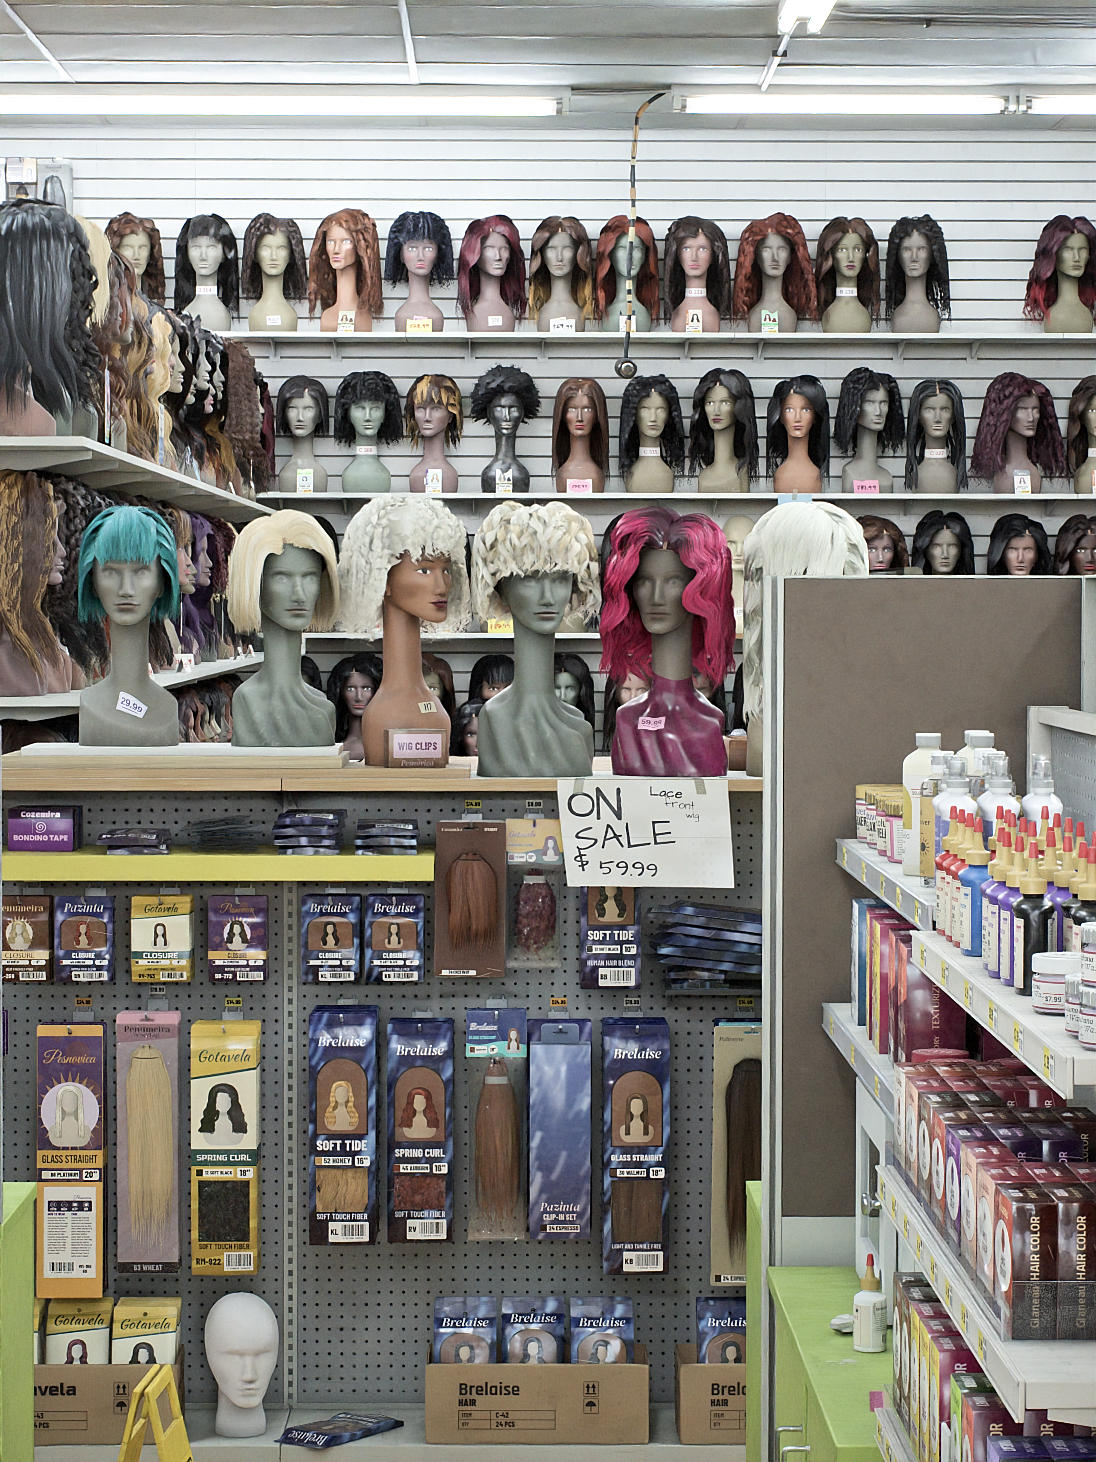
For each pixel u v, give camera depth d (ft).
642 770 24.095
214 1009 24.851
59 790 23.729
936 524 46.276
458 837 24.022
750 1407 19.432
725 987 24.159
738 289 45.959
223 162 46.733
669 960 24.067
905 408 46.936
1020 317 46.913
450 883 24.007
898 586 18.334
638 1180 24.042
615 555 24.057
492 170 46.774
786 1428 16.633
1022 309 46.909
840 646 18.341
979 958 13.247
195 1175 23.987
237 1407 23.997
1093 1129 12.680
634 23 38.263
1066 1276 10.991
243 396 39.976
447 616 24.584
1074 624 18.351
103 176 46.722
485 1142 24.095
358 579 24.050
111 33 39.112
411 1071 24.056
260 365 46.826
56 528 25.202
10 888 24.696
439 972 24.087
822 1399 15.318
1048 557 46.245
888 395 46.296
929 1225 13.006
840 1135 18.425
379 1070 24.878
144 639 24.174
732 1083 24.003
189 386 34.001
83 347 25.724
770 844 18.371
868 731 18.357
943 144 46.827
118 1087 23.995
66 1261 23.968
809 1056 18.410
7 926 23.974
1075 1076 10.387
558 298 46.230
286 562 23.869
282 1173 24.782
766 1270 18.442
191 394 35.546
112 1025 24.735
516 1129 24.105
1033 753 18.247
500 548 23.756
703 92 42.682
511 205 46.792
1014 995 12.011
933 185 46.843
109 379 27.534
